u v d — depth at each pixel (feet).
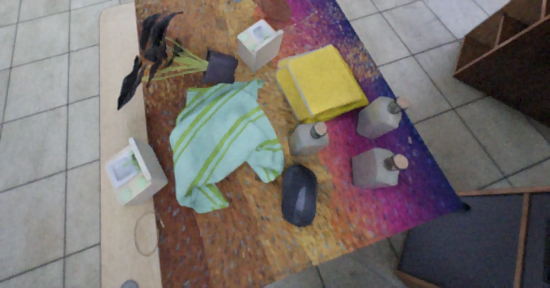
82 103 4.673
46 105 4.661
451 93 4.698
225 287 1.649
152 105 2.266
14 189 3.982
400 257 3.453
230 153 2.011
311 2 2.844
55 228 3.723
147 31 2.249
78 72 4.992
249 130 2.081
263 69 2.433
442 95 4.681
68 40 5.370
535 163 4.093
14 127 4.466
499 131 4.349
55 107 4.640
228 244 1.762
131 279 1.675
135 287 1.654
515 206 2.421
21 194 3.947
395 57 5.088
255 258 1.722
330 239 1.770
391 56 5.100
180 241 1.773
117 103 2.135
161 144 2.098
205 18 2.746
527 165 4.080
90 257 3.551
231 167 1.964
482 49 5.066
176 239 1.779
